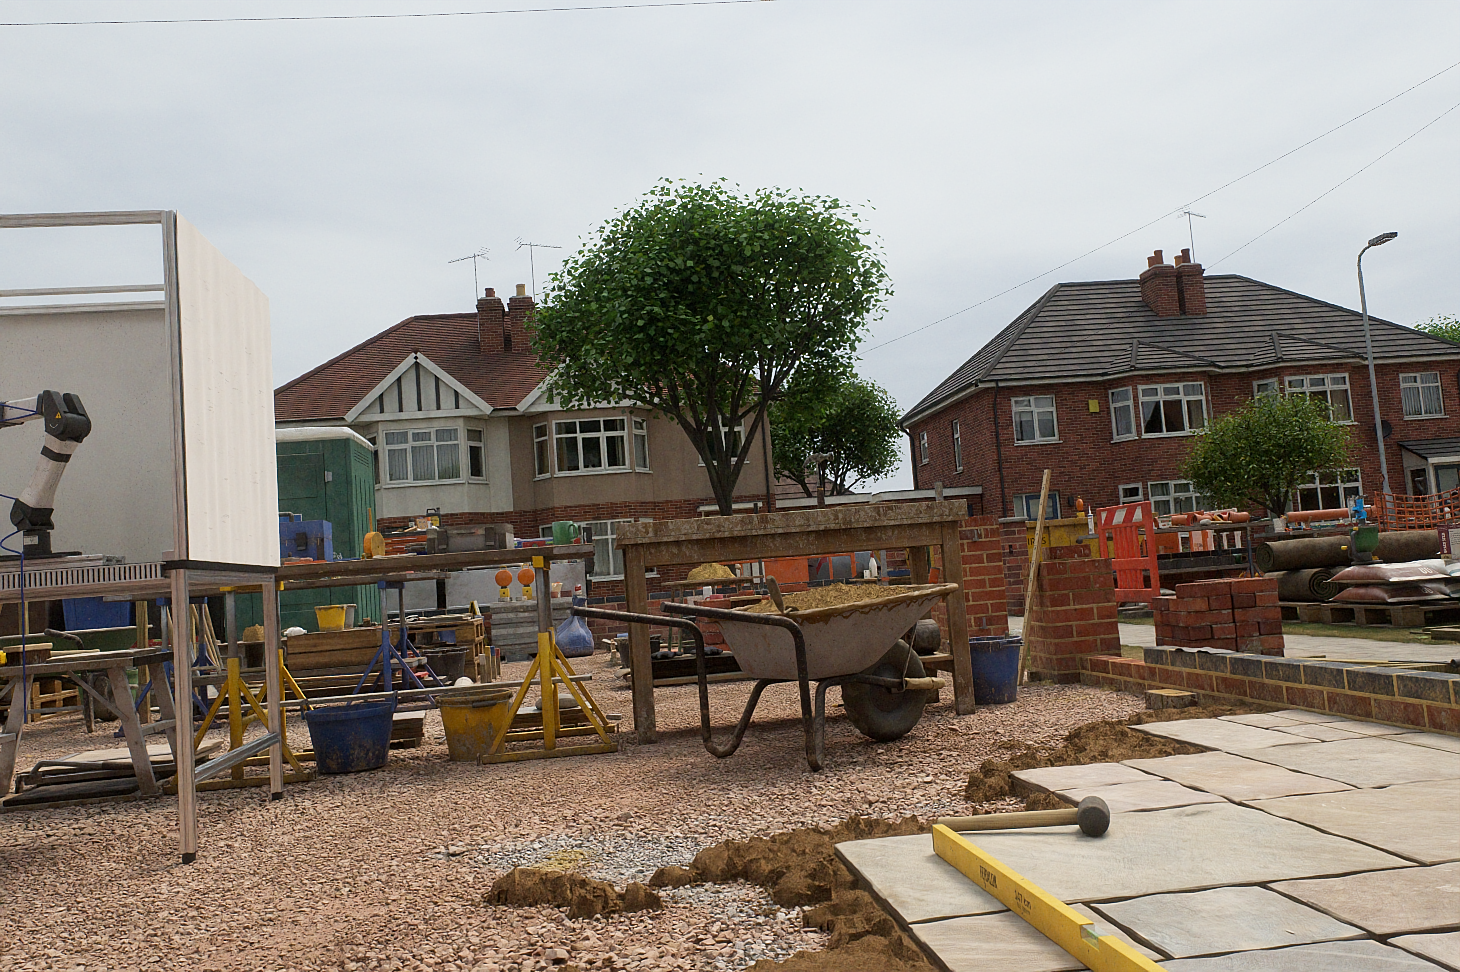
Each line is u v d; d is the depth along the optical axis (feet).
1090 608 18.659
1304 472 86.567
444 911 7.848
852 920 6.536
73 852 10.946
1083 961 5.373
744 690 21.434
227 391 11.800
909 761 12.392
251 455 12.530
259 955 7.190
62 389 13.324
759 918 7.091
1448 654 18.712
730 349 64.452
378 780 13.933
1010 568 41.157
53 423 10.231
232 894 8.826
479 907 7.852
